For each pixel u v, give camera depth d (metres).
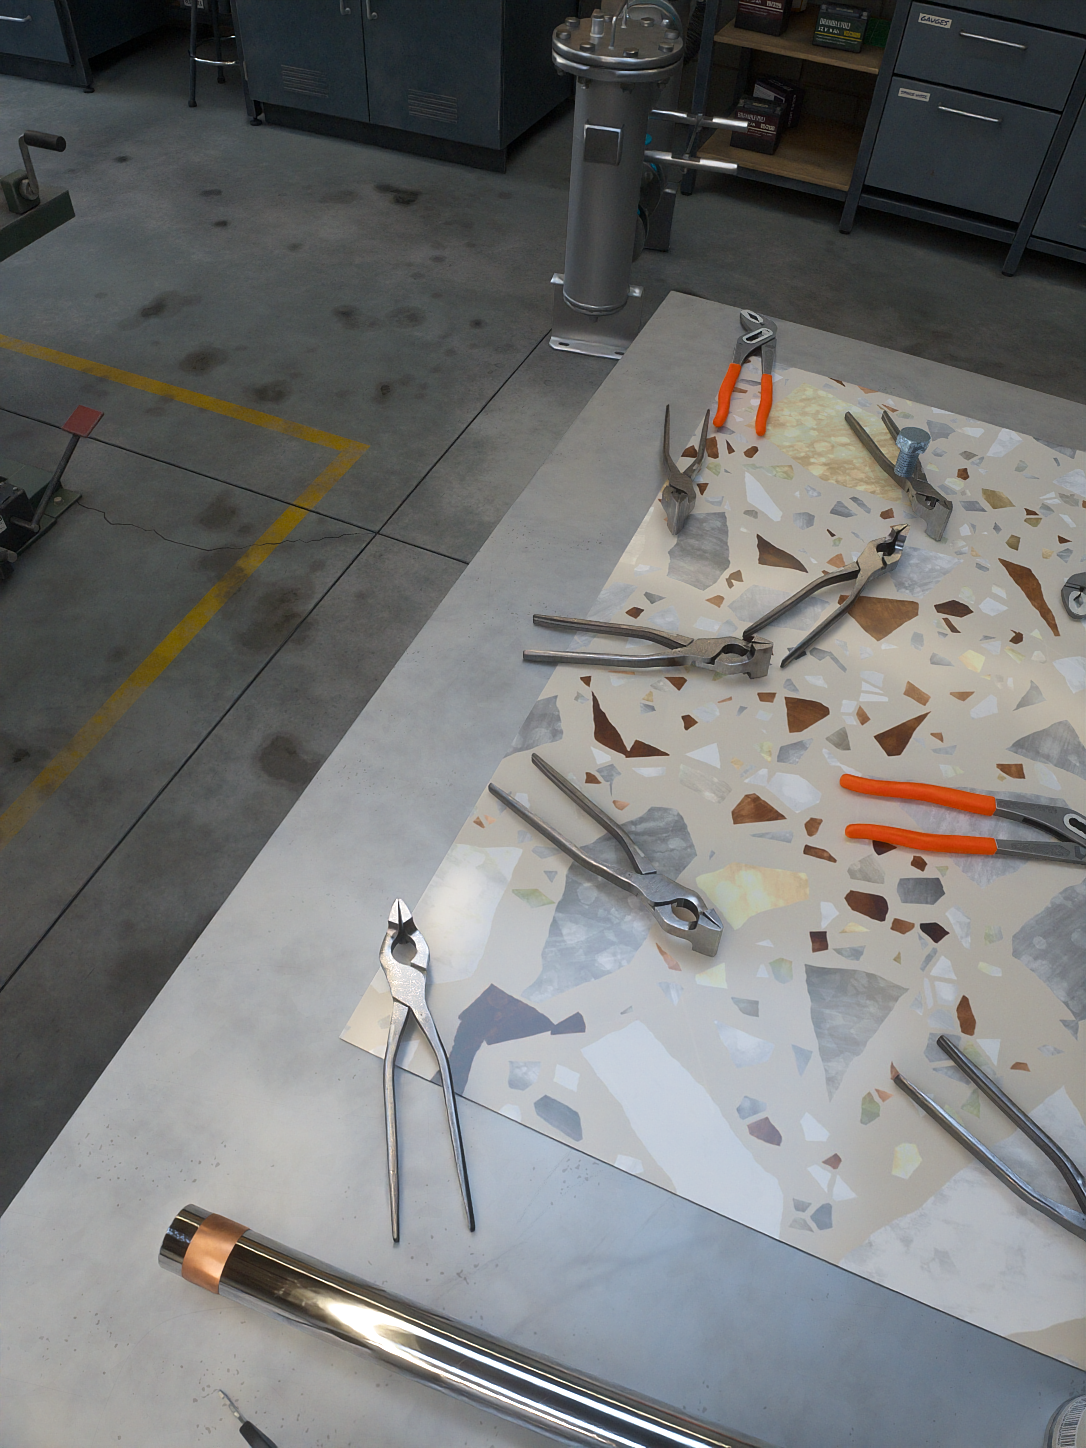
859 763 0.768
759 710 0.797
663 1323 0.527
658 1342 0.521
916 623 0.866
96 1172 0.562
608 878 0.682
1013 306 2.972
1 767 1.766
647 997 0.643
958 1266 0.548
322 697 1.898
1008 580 0.907
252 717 1.861
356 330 2.708
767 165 3.171
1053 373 2.743
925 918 0.686
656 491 0.965
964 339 2.830
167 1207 0.552
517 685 0.805
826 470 0.996
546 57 3.320
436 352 2.654
